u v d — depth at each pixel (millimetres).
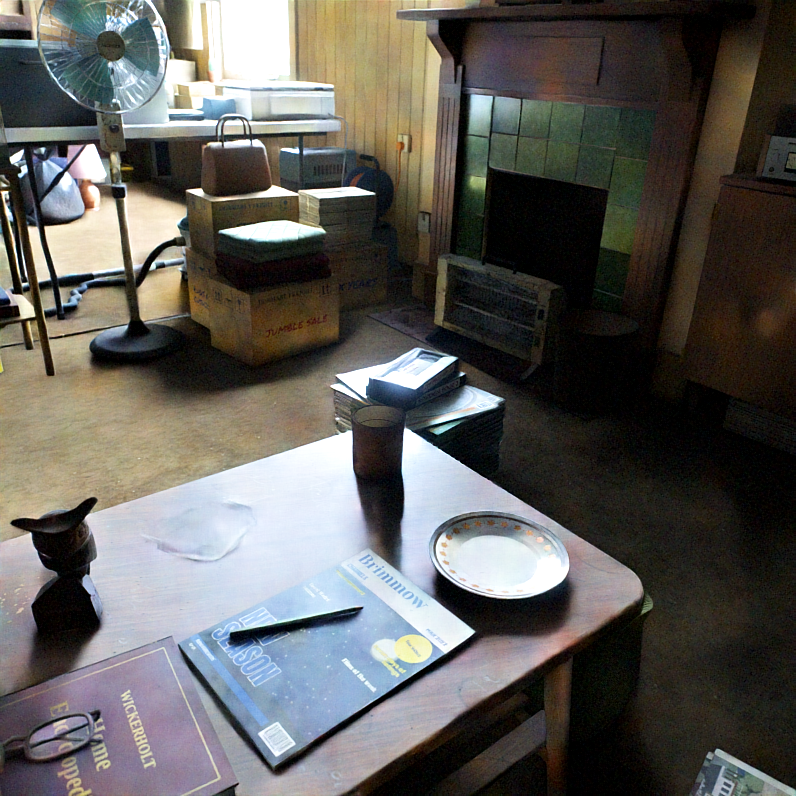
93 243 4081
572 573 899
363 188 3578
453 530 949
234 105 3146
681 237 2258
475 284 2742
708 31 2013
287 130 3204
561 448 2114
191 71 5342
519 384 2508
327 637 780
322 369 2578
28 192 4375
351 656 757
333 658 754
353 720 689
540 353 2519
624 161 2339
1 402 2255
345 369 2585
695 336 2134
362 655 759
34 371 2475
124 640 772
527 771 1151
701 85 2050
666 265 2277
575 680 1131
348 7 3804
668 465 2047
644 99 2213
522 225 3047
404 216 3854
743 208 1931
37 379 2417
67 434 2086
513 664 760
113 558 894
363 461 1063
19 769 592
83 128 2700
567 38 2367
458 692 724
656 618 1479
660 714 1261
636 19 2167
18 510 1740
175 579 863
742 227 1946
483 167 2839
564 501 1860
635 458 2076
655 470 2019
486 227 2938
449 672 747
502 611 833
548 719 968
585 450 2108
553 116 2517
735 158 2068
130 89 2772
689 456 2098
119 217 2510
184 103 3436
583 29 2322
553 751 991
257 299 2485
